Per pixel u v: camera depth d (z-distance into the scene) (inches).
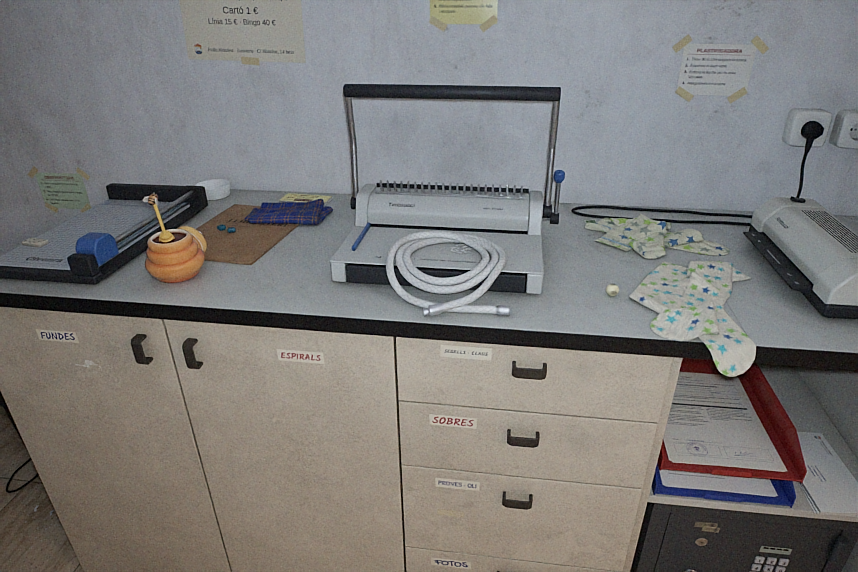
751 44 46.85
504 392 38.28
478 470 41.92
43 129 59.84
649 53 48.30
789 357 33.07
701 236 46.05
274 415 42.32
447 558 47.04
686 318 35.02
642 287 39.29
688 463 42.25
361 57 51.87
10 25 55.09
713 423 46.02
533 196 44.16
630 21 47.39
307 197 56.14
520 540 44.77
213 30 52.58
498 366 37.37
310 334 38.36
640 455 39.11
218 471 46.14
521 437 38.88
